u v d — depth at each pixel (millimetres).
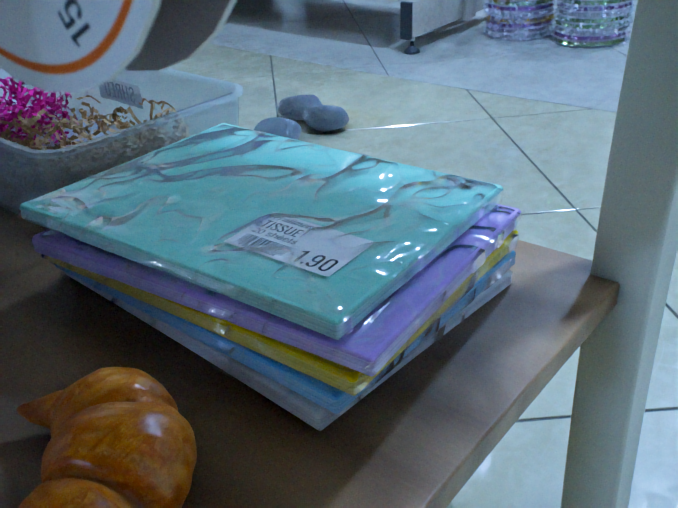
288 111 1614
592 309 460
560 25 2008
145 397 340
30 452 373
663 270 479
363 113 1613
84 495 284
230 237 421
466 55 1991
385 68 1920
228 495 341
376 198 462
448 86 1762
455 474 348
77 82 125
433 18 2057
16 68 135
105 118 732
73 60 123
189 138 571
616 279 486
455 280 403
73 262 449
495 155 1367
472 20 2346
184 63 2032
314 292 367
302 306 356
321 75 1888
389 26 2335
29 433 385
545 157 1347
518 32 2085
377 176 492
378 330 359
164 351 439
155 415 315
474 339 436
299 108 1547
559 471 690
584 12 1944
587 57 1903
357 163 514
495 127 1497
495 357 421
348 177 493
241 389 405
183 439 319
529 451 712
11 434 385
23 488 353
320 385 366
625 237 470
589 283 486
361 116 1596
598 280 489
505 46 2048
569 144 1396
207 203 465
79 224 446
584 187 1227
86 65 121
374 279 376
